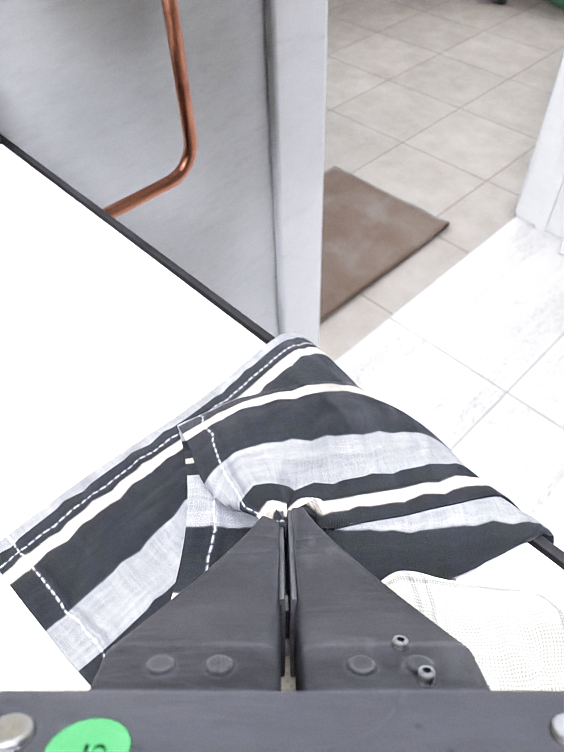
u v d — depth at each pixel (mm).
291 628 122
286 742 73
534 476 1085
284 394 217
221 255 595
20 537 198
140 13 400
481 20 2438
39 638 178
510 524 194
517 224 1560
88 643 176
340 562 136
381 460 205
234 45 469
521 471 1092
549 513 1038
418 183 1690
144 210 495
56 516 203
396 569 180
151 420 230
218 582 125
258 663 98
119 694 81
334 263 1467
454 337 1309
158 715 77
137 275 284
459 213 1596
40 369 248
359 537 184
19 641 178
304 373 240
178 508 199
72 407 235
